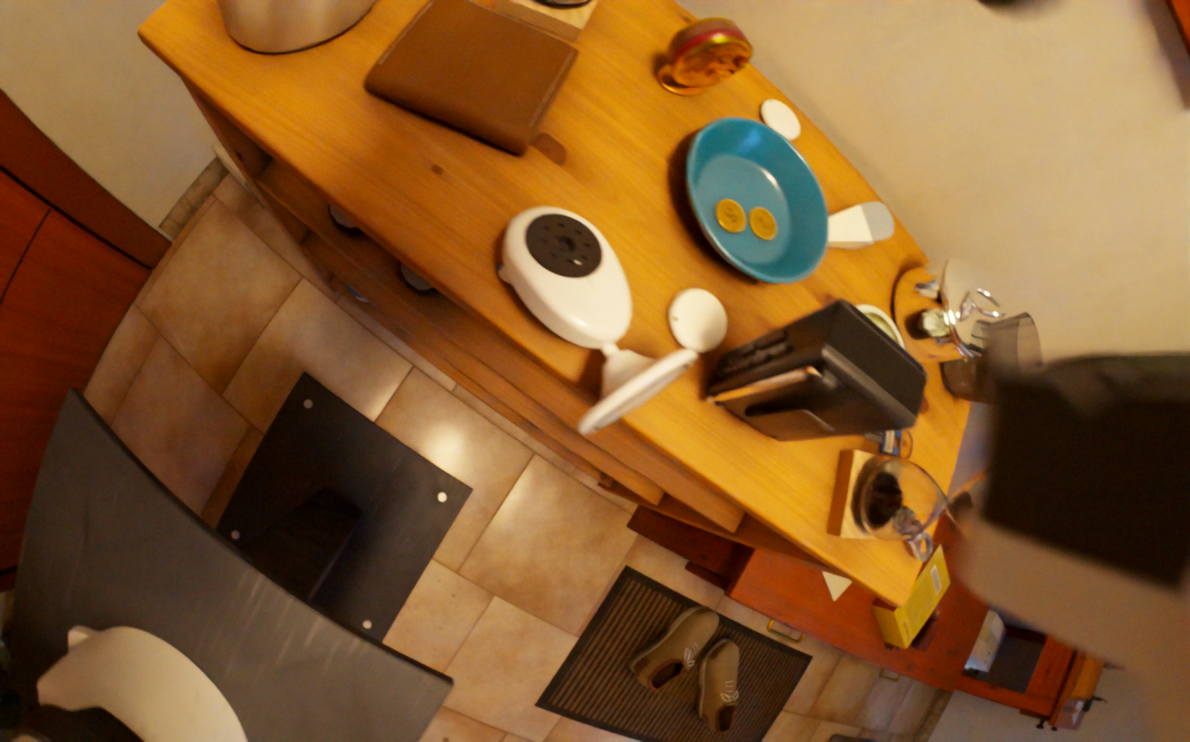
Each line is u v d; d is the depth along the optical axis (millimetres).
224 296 828
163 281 767
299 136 223
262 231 877
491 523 979
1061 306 344
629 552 1079
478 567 952
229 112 208
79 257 491
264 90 216
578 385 265
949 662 844
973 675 1310
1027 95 230
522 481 1018
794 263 310
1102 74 167
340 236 456
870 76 316
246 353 836
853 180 381
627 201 291
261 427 828
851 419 207
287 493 817
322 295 916
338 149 231
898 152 359
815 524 310
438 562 924
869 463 317
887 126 345
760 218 320
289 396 850
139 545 182
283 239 895
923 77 285
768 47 351
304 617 219
